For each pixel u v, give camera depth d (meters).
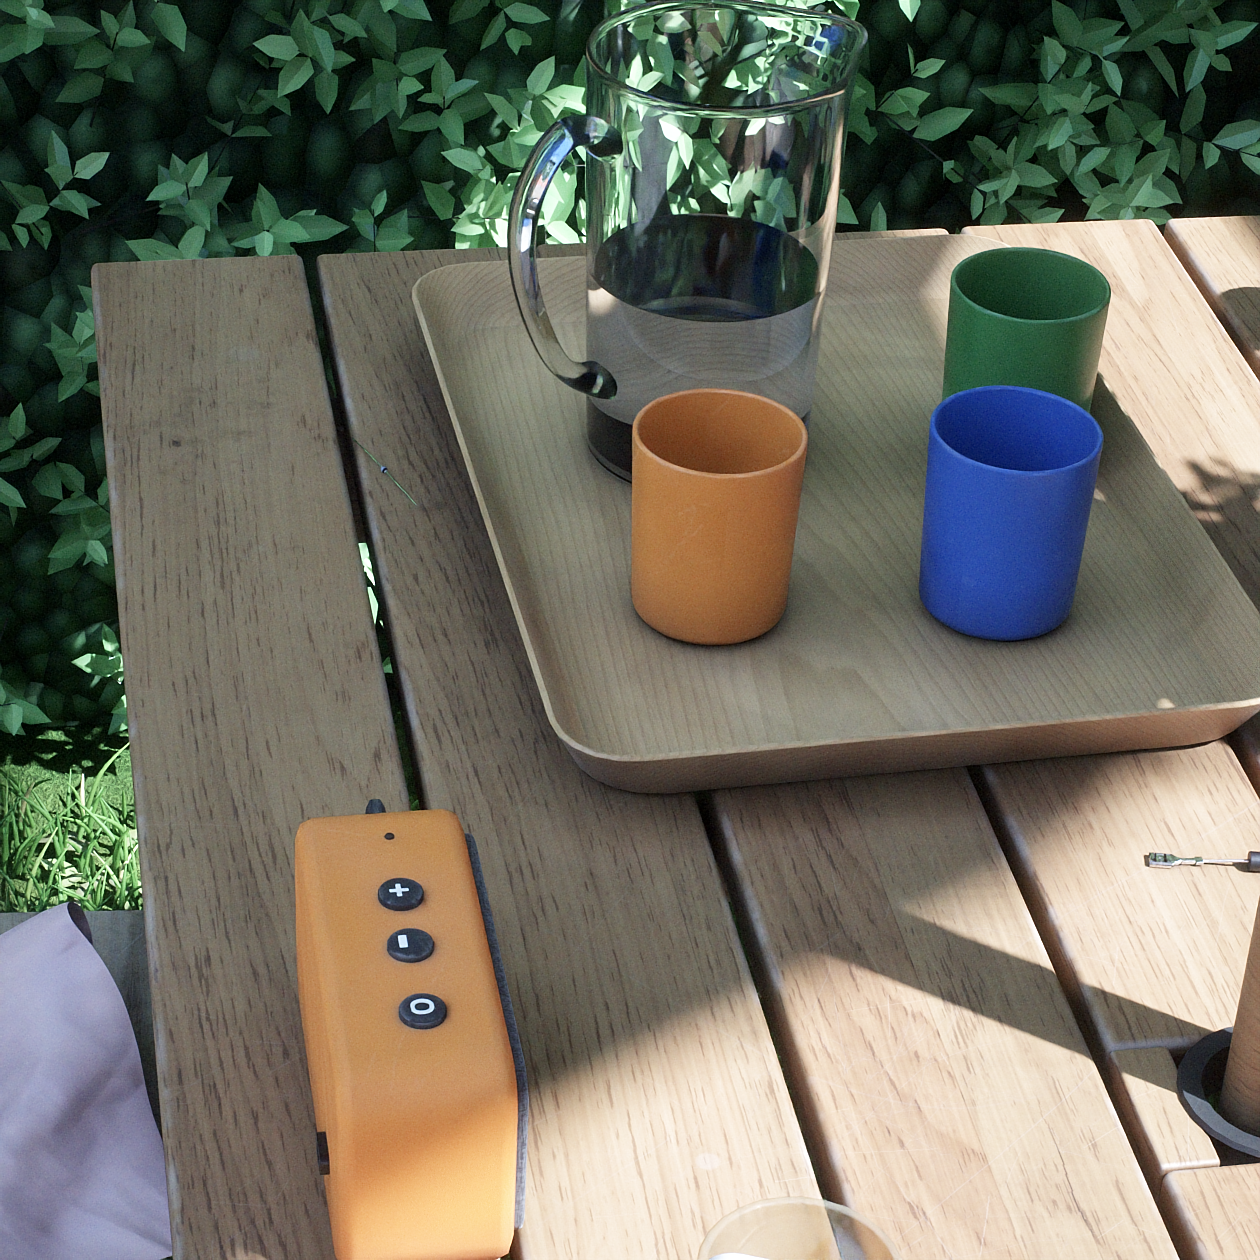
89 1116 1.402
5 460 2.233
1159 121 2.182
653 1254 1.047
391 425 1.470
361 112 2.177
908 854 1.226
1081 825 1.246
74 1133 1.395
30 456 2.236
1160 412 1.510
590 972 1.162
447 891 1.060
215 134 2.166
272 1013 1.135
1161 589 1.375
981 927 1.191
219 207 2.200
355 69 2.157
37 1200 1.376
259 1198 1.060
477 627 1.339
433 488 1.427
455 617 1.345
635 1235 1.054
